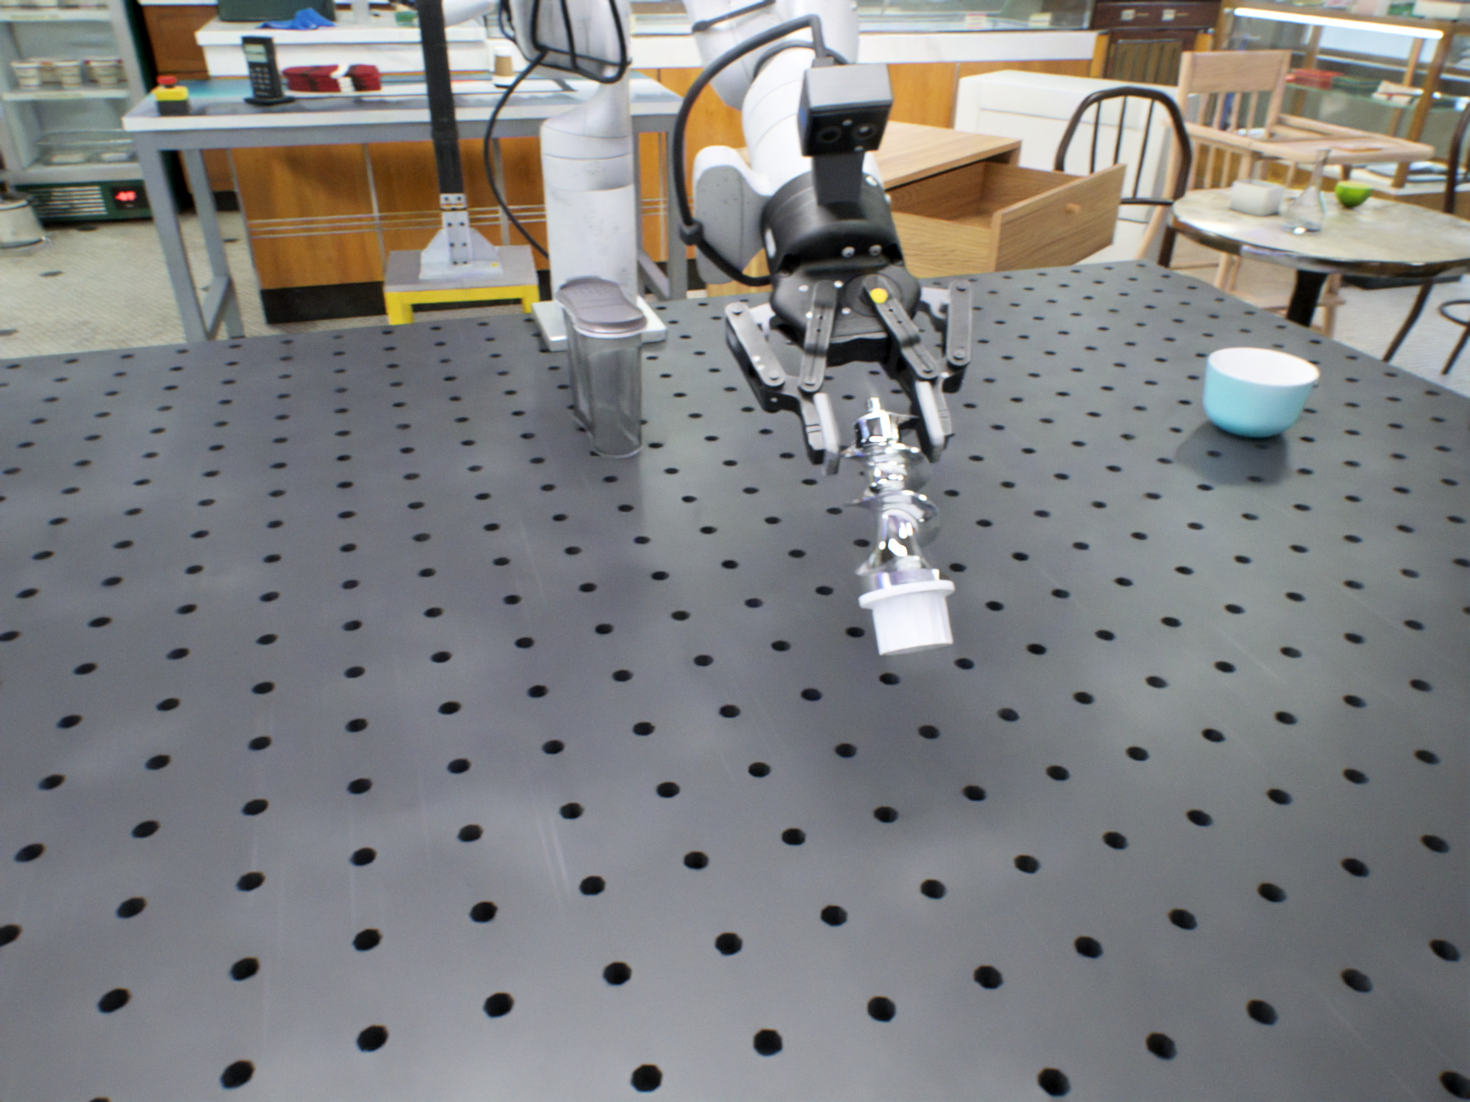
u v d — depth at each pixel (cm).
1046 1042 44.0
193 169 327.4
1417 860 52.9
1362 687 64.8
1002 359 112.1
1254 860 52.7
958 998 45.7
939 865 52.2
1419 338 378.7
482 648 66.9
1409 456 93.2
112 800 55.0
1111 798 56.3
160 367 106.5
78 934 47.9
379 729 60.1
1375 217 217.8
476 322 119.5
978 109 379.4
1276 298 310.3
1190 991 46.2
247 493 84.0
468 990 45.7
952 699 63.2
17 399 99.1
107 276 417.5
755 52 67.3
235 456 89.6
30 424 94.4
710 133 383.8
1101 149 358.1
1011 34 398.4
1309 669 66.3
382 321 376.9
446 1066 42.7
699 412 99.0
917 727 61.0
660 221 394.5
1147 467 90.5
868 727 60.9
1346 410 101.8
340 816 54.3
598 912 49.4
